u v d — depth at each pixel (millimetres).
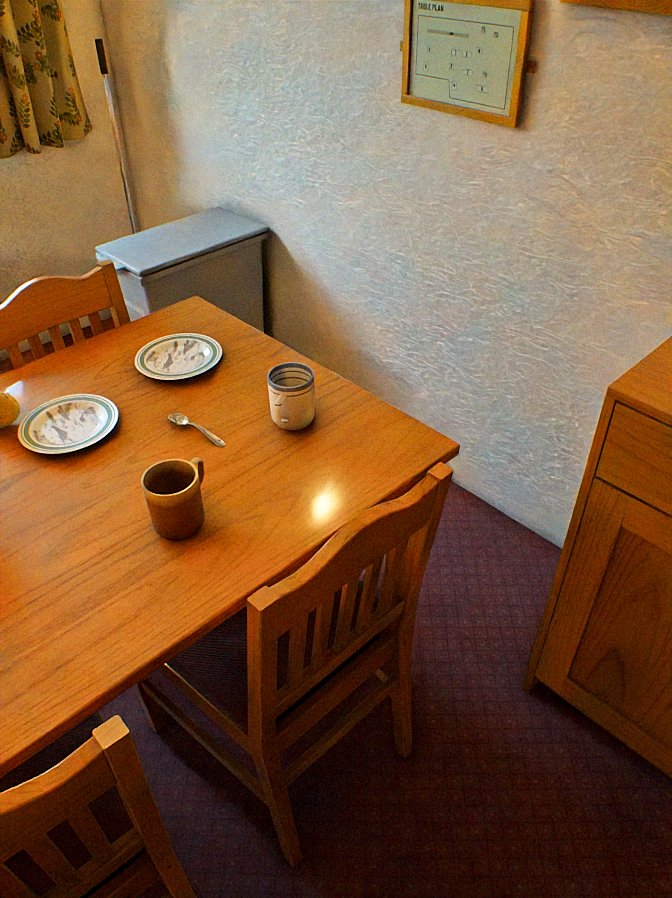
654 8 1175
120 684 850
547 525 2003
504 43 1426
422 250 1881
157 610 933
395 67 1670
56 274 2839
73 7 2413
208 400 1314
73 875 828
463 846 1371
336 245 2126
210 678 1177
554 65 1383
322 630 1012
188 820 1417
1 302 2730
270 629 855
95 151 2722
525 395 1846
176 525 1008
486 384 1933
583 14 1294
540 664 1547
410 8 1540
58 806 684
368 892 1307
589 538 1269
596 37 1297
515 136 1520
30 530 1051
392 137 1775
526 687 1626
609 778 1473
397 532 983
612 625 1336
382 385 2273
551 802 1436
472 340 1897
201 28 2128
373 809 1433
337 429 1240
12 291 2741
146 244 2202
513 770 1493
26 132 2403
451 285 1863
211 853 1365
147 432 1239
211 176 2449
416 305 1993
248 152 2236
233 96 2165
